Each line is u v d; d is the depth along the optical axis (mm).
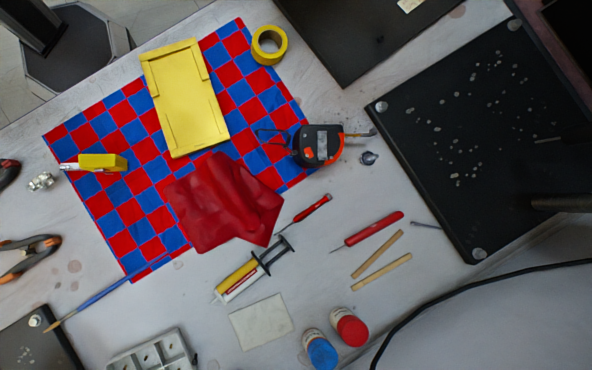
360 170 352
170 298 346
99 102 356
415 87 342
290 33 360
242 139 353
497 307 299
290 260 347
